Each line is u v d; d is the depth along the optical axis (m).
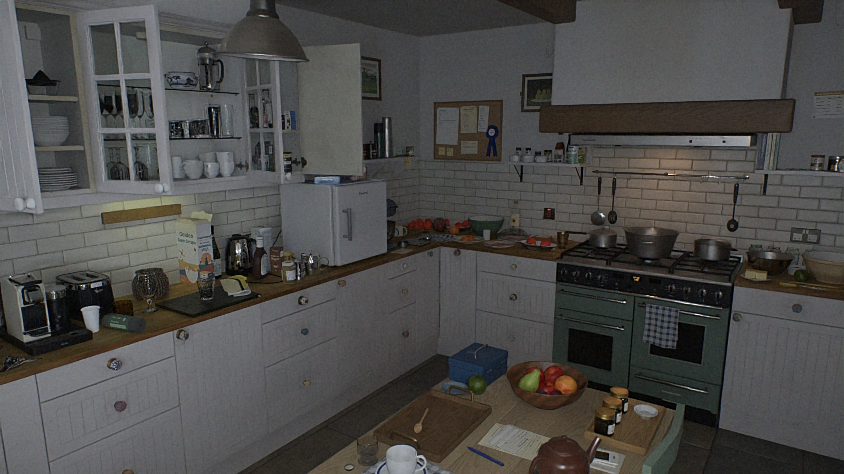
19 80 1.665
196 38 2.750
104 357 2.171
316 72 3.139
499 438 1.768
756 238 3.467
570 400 1.881
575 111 3.417
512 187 4.353
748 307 3.037
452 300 4.148
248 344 2.751
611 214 3.895
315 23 3.666
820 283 2.988
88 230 2.627
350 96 3.097
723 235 3.569
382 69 4.280
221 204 3.213
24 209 1.721
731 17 2.900
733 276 3.173
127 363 2.251
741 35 2.888
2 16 1.642
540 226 4.274
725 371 3.156
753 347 3.056
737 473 2.841
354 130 3.127
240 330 2.701
